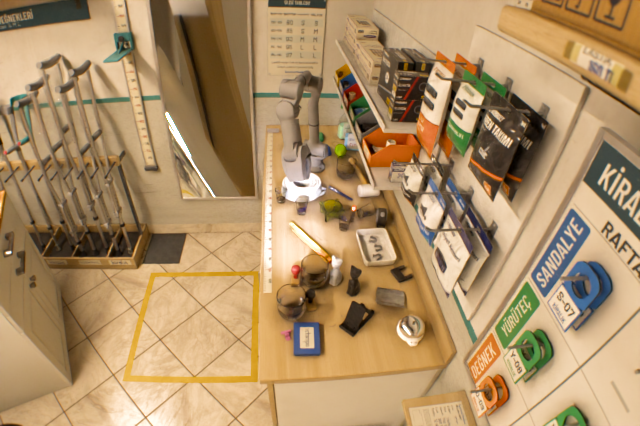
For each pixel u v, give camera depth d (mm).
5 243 1395
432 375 1039
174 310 2042
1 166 1865
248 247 2489
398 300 1163
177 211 2421
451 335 990
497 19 716
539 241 630
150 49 1717
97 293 2071
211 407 1626
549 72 559
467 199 874
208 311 2062
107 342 1825
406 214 1369
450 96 821
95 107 1769
